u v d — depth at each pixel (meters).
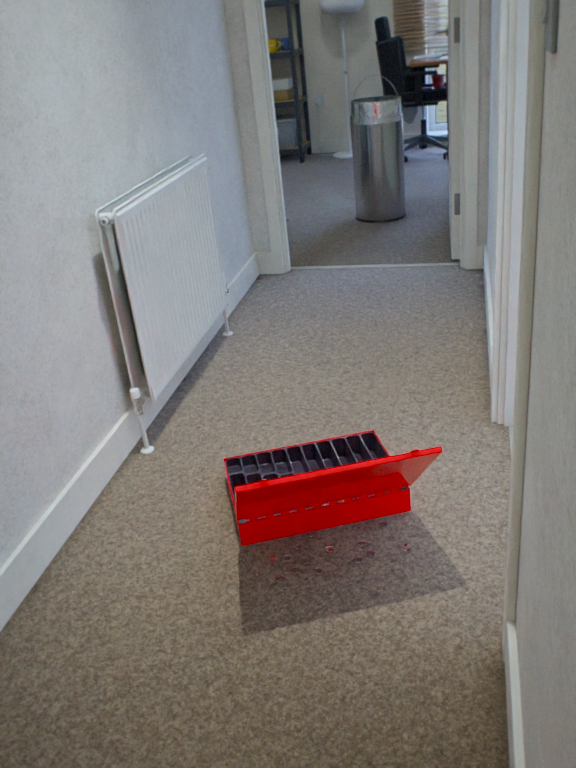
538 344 1.021
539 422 0.997
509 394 2.168
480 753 1.272
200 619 1.626
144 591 1.724
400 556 1.747
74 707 1.443
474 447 2.133
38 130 1.806
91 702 1.450
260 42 3.229
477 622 1.541
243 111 3.382
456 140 3.354
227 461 2.083
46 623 1.660
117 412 2.242
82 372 2.033
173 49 2.635
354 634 1.545
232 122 3.314
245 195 3.523
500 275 2.033
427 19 5.916
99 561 1.838
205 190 2.676
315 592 1.668
